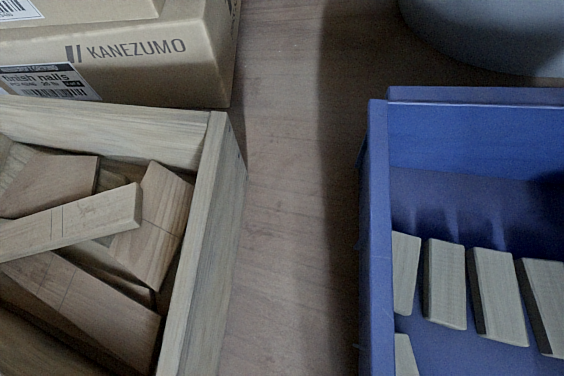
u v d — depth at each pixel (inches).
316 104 15.10
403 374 9.94
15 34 17.07
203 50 13.43
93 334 13.60
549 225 10.34
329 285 12.25
